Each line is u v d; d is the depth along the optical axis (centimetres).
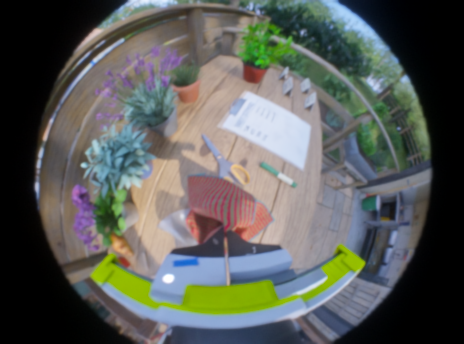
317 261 95.6
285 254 5.3
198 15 15.5
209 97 37.6
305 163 34.8
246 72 37.1
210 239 8.2
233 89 39.9
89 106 10.5
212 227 25.5
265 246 6.6
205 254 5.9
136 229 24.3
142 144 19.2
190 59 43.3
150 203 27.0
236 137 35.4
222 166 30.4
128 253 19.6
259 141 34.2
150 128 23.9
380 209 86.7
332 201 118.0
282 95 42.3
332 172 102.5
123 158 16.5
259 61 28.6
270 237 28.2
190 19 16.7
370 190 105.7
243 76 41.1
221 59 47.4
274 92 42.2
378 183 78.1
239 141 34.0
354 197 124.4
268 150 33.9
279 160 33.9
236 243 7.5
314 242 102.7
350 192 125.3
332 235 106.0
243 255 5.9
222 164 30.4
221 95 38.4
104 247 22.5
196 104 36.3
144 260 21.1
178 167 30.4
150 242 24.0
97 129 17.6
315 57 33.4
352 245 102.2
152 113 19.1
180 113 34.8
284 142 35.2
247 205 19.1
